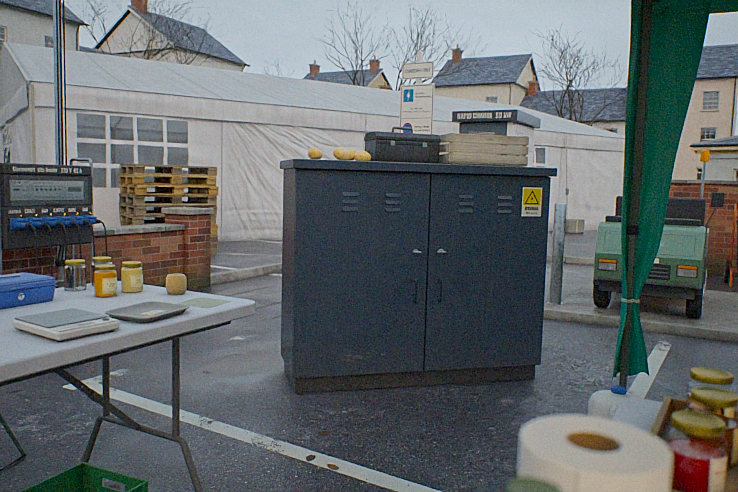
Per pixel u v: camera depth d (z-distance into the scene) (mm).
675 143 2790
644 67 2779
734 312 6124
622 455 469
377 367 3548
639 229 2883
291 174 3477
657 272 5667
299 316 3402
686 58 2748
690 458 847
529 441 491
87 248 5474
